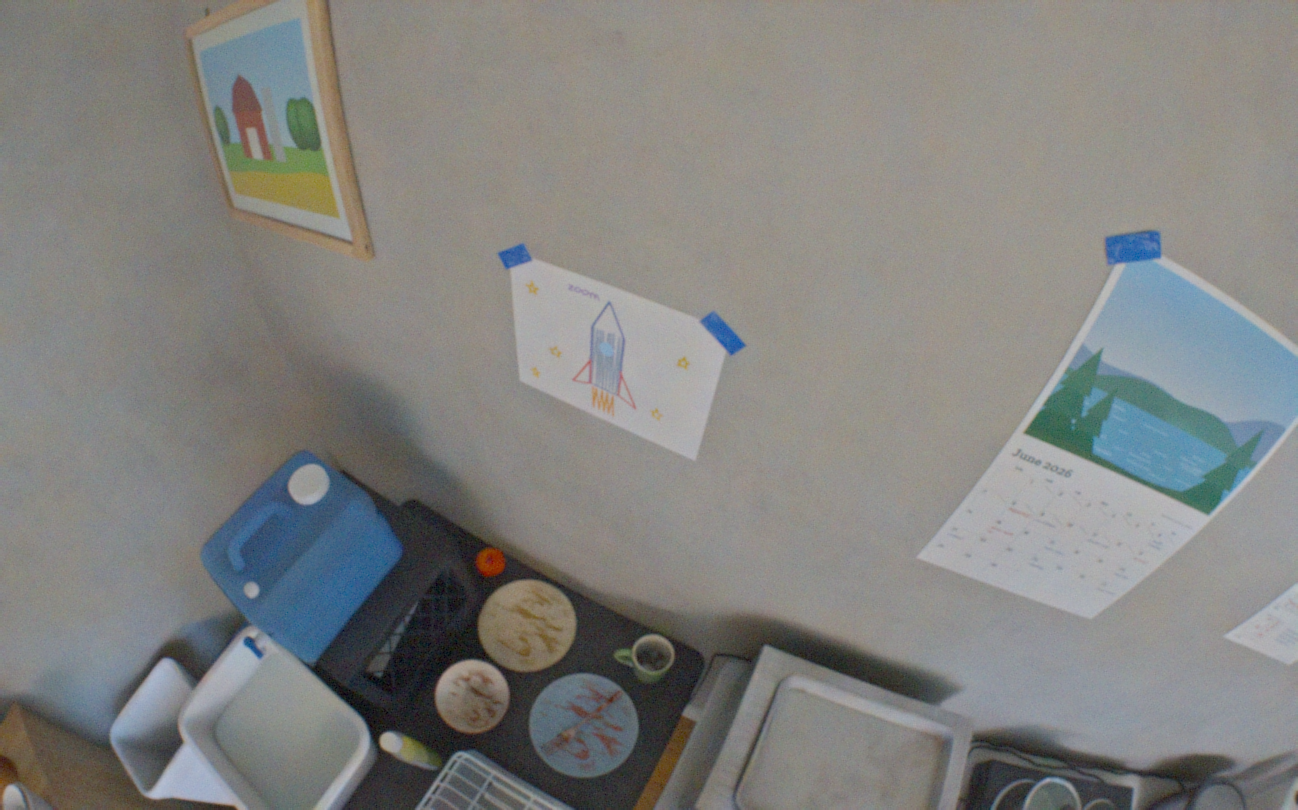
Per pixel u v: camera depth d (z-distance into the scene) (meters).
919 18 0.260
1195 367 0.284
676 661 1.004
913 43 0.274
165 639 0.977
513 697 0.919
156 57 0.566
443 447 1.015
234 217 0.829
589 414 0.707
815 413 0.528
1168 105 0.197
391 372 0.919
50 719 0.535
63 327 0.593
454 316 0.708
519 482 0.945
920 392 0.452
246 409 1.158
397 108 0.505
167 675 0.902
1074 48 0.216
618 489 0.798
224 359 1.047
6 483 0.491
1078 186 0.274
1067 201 0.285
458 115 0.480
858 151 0.346
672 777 0.806
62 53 0.357
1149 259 0.268
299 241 0.793
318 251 0.781
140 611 0.890
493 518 1.133
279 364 1.227
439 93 0.470
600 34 0.367
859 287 0.418
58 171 0.471
